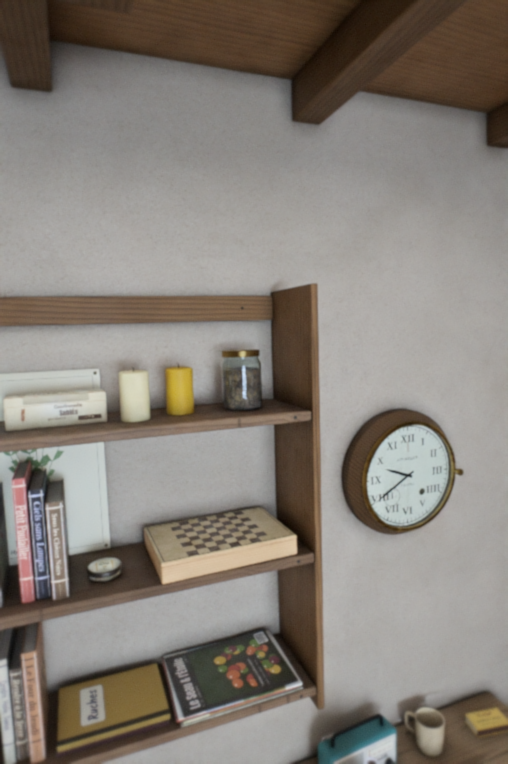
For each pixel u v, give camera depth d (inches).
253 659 46.11
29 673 35.95
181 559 38.44
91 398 38.27
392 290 53.55
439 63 45.04
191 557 38.74
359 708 56.68
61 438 34.34
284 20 38.10
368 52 35.86
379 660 57.13
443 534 58.97
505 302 59.49
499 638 63.92
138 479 45.35
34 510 35.62
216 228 46.02
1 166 39.29
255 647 47.81
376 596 56.17
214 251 46.15
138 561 41.92
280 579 50.49
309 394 41.59
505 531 62.64
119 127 42.23
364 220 51.54
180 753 49.10
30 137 39.83
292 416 40.62
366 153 50.99
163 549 40.29
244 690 42.21
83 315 41.71
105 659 45.65
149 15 36.99
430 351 56.09
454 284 56.49
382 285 53.04
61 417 37.52
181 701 41.12
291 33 39.83
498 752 54.12
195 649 47.83
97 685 43.35
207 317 45.58
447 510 58.90
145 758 47.83
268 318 47.75
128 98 42.28
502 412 60.76
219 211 46.00
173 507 46.76
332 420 52.21
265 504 50.14
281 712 52.93
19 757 36.85
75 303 41.40
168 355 45.36
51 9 35.90
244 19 37.83
